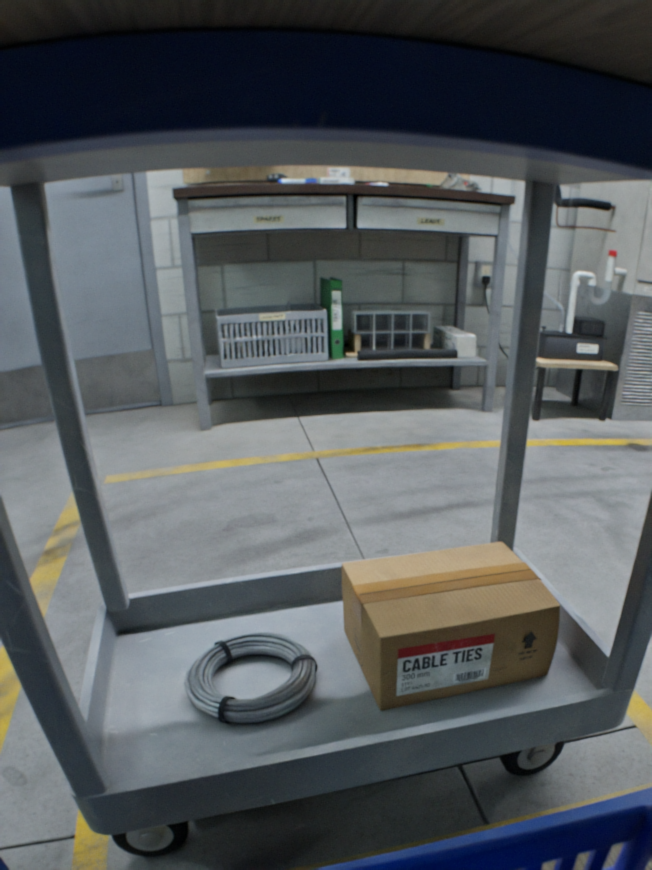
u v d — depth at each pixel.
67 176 0.499
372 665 0.779
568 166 0.518
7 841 0.753
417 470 1.884
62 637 1.126
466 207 1.921
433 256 2.433
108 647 0.839
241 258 2.209
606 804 0.628
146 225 2.002
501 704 0.817
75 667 1.055
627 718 1.022
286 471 1.843
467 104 0.200
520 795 0.881
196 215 1.706
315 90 0.183
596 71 0.203
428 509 1.646
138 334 2.278
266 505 1.633
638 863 0.336
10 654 0.463
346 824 0.826
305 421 2.290
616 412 2.534
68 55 0.147
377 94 0.190
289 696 0.768
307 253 2.277
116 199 1.909
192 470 1.845
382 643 0.725
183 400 2.512
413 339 2.364
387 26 0.168
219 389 2.536
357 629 0.821
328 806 0.848
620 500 1.791
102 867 0.740
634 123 0.219
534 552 1.477
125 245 2.034
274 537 1.480
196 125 0.179
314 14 0.154
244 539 1.468
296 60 0.173
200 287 2.232
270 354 2.320
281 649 0.849
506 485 0.955
